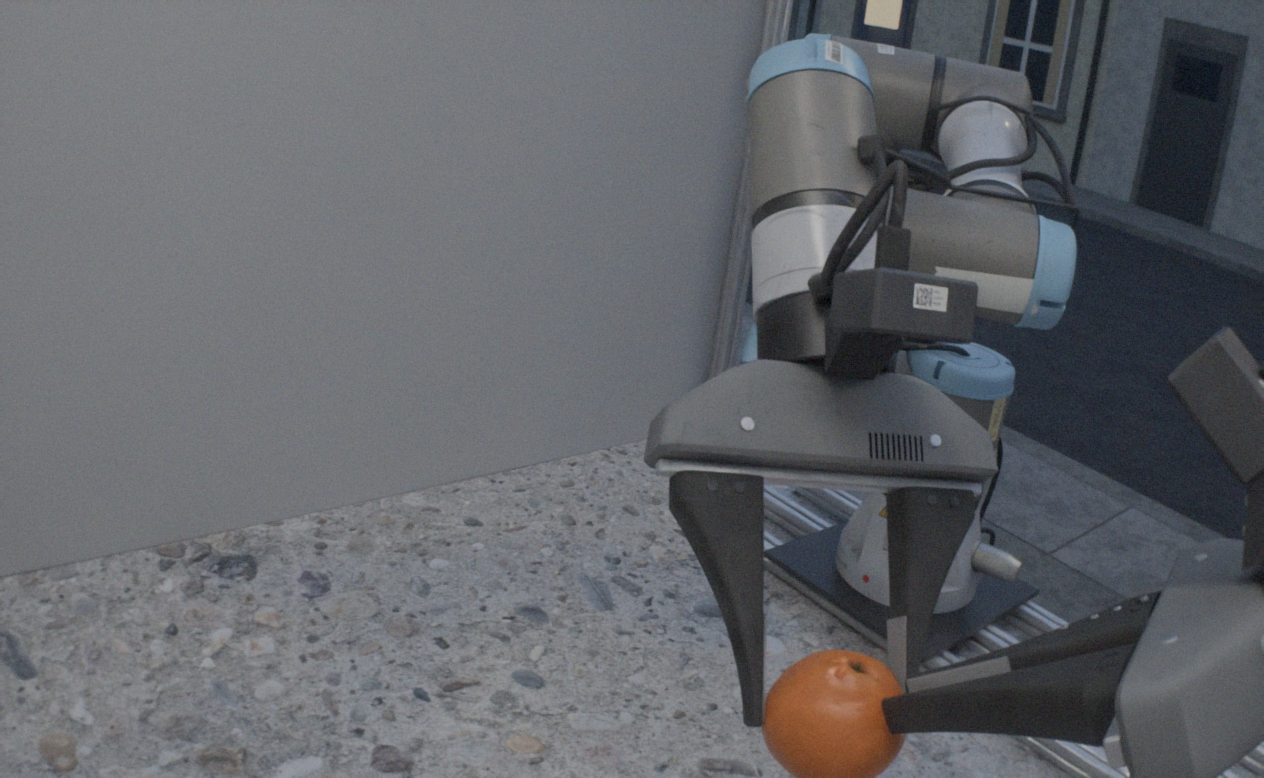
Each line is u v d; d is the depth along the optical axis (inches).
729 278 42.21
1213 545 13.29
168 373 28.50
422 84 30.47
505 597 30.83
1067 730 11.15
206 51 25.65
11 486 26.13
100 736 21.84
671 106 37.17
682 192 39.15
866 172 17.46
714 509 15.48
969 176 22.62
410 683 26.30
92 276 25.86
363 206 30.80
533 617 30.05
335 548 31.91
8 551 26.65
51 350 25.74
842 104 17.70
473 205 33.40
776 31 38.00
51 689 22.89
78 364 26.45
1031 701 11.70
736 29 37.71
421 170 31.64
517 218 34.73
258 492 32.02
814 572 32.61
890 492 16.92
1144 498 124.97
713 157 39.49
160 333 27.89
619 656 28.81
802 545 34.19
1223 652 9.32
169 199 26.61
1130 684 9.51
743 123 39.82
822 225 16.80
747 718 15.00
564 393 39.15
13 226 23.76
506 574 32.04
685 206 39.52
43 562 27.58
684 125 37.92
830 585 31.96
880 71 26.57
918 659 15.60
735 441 15.60
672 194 38.86
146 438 28.72
